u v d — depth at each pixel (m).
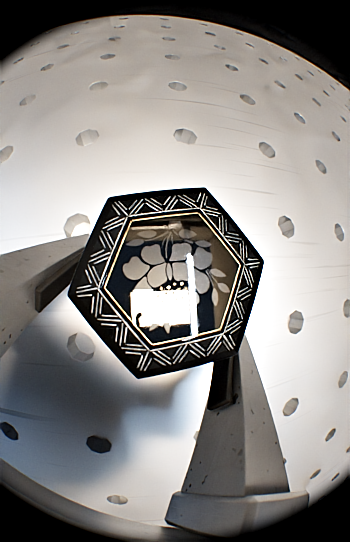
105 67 0.093
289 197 0.099
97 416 0.073
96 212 0.082
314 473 0.088
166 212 0.053
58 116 0.084
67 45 0.095
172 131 0.093
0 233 0.074
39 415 0.068
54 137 0.083
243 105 0.104
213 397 0.053
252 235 0.092
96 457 0.069
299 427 0.086
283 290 0.092
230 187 0.093
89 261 0.050
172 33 0.111
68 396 0.072
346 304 0.105
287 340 0.090
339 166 0.115
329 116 0.127
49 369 0.072
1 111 0.079
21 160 0.079
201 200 0.056
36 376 0.071
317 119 0.120
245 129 0.101
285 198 0.099
